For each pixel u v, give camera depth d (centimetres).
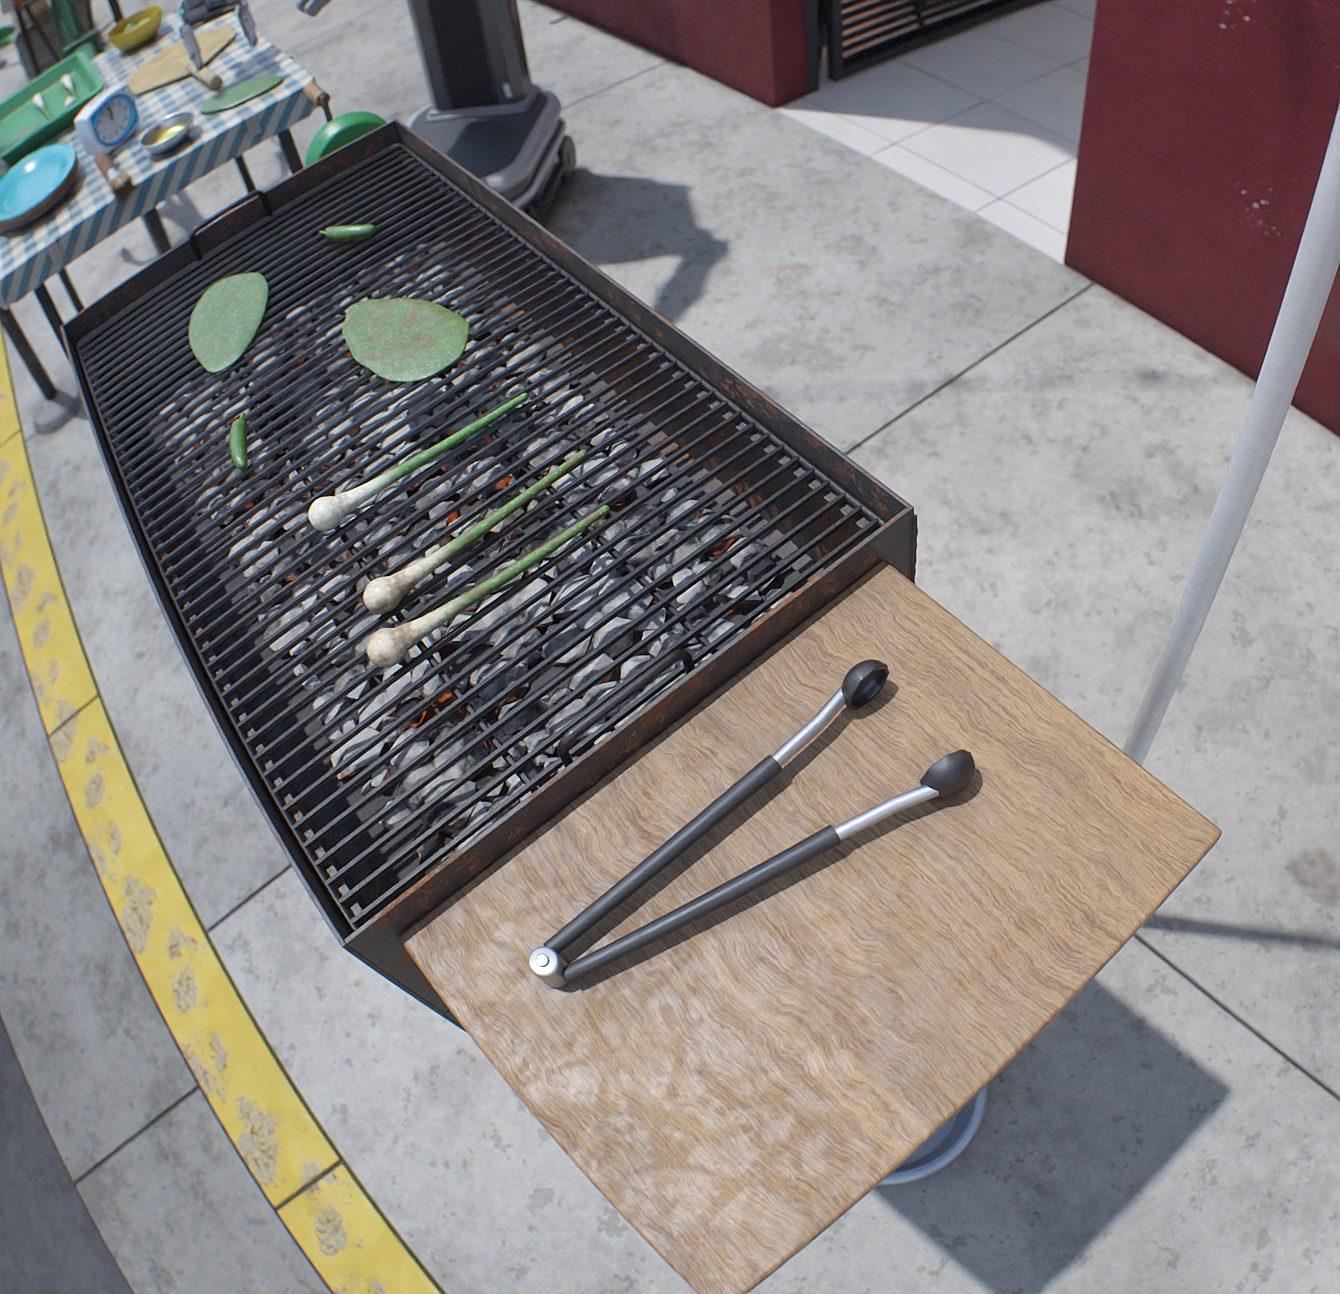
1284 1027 132.5
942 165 253.5
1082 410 202.6
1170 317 216.5
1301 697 165.1
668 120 267.8
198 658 70.0
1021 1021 57.3
